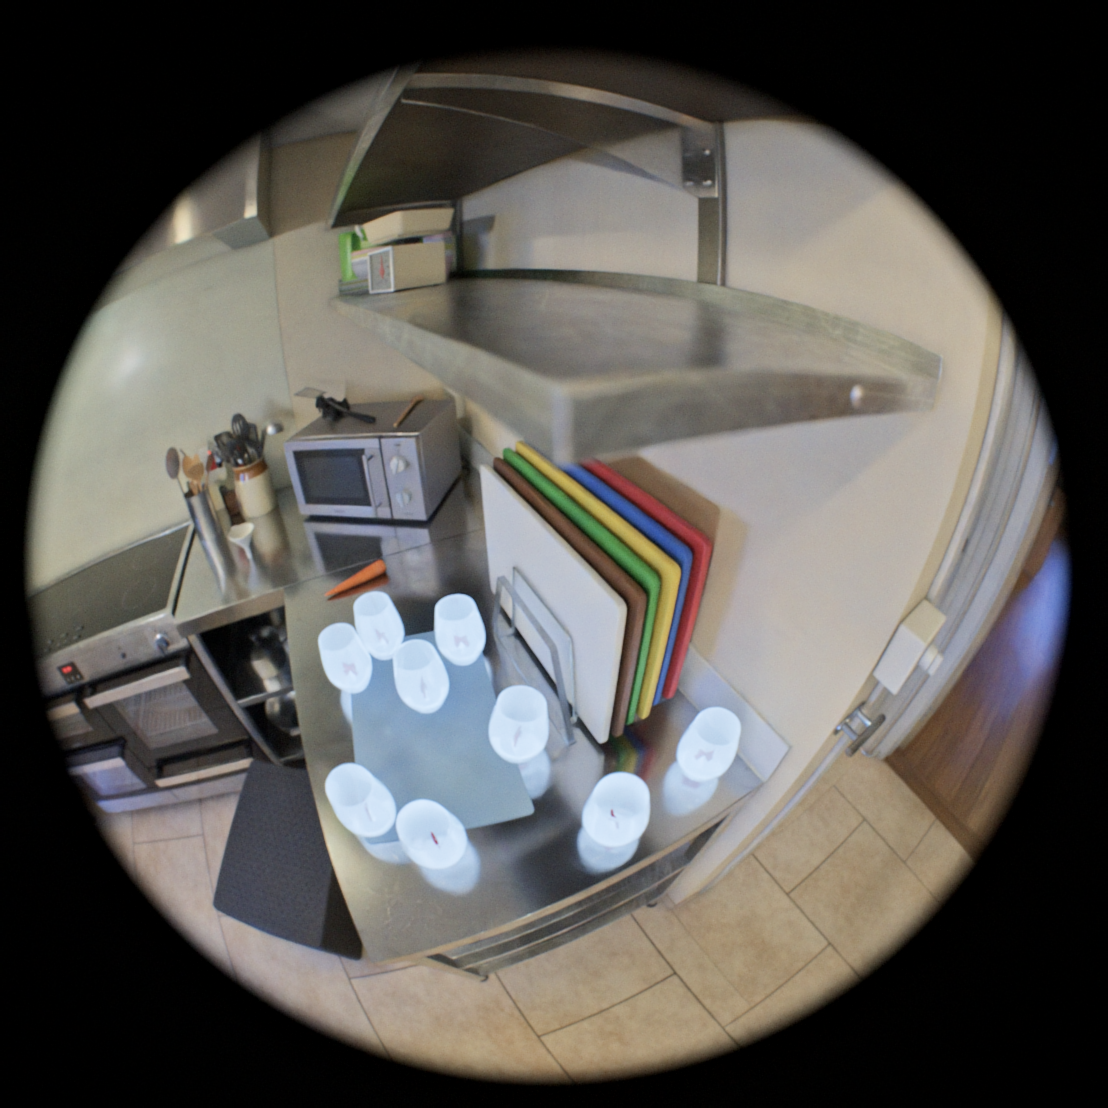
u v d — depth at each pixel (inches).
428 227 29.39
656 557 22.75
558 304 14.30
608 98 12.25
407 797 26.14
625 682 25.43
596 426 6.17
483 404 8.11
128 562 45.86
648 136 14.24
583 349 7.43
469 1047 29.72
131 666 38.25
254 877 36.40
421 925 19.31
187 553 47.95
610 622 23.19
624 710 27.01
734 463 23.39
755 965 37.13
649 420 6.52
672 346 8.04
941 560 16.73
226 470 54.45
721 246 17.85
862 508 16.89
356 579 42.73
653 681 26.39
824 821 53.38
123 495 46.77
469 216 42.23
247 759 50.76
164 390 43.90
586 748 29.61
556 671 28.26
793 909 42.93
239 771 53.71
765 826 33.27
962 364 10.22
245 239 35.41
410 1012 33.28
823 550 19.55
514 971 39.90
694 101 11.30
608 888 33.30
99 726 37.45
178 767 47.64
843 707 20.03
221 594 41.86
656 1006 34.57
